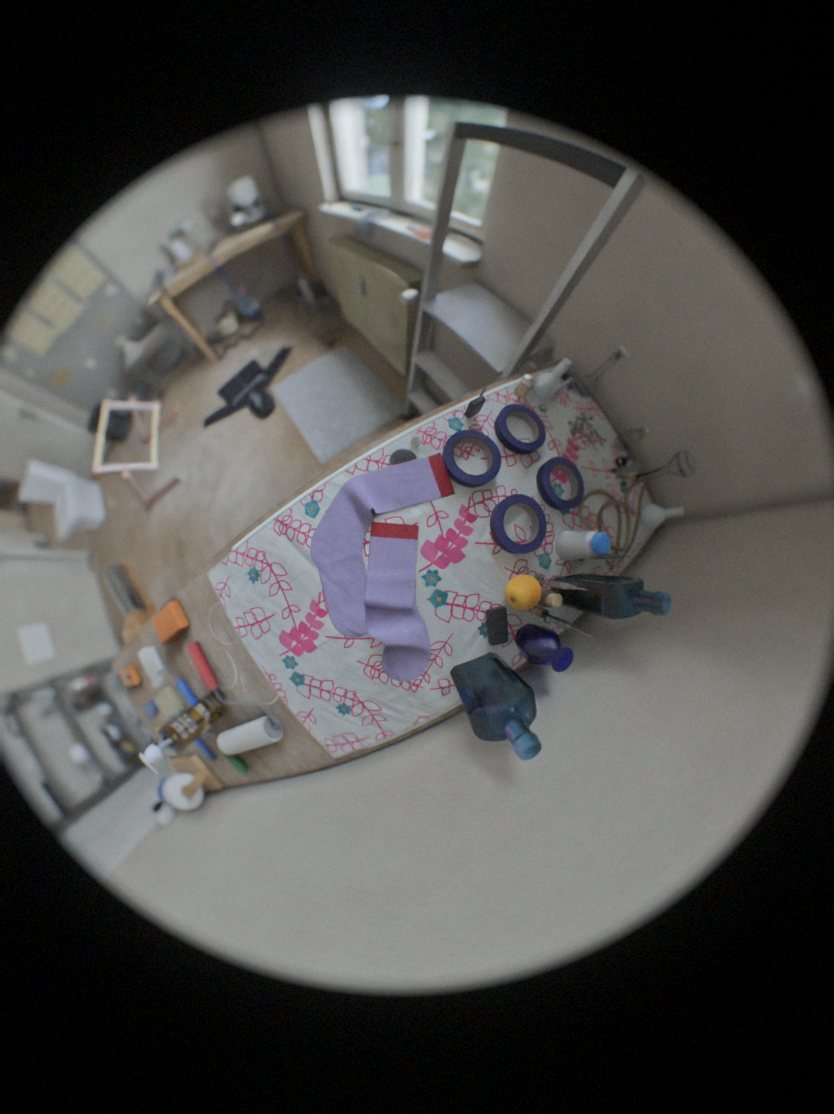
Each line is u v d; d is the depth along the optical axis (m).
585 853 0.064
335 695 0.400
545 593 0.363
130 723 0.913
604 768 0.138
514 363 0.447
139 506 1.229
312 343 1.283
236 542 0.415
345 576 0.409
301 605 0.408
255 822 0.248
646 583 0.341
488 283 0.435
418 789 0.261
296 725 0.397
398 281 0.567
